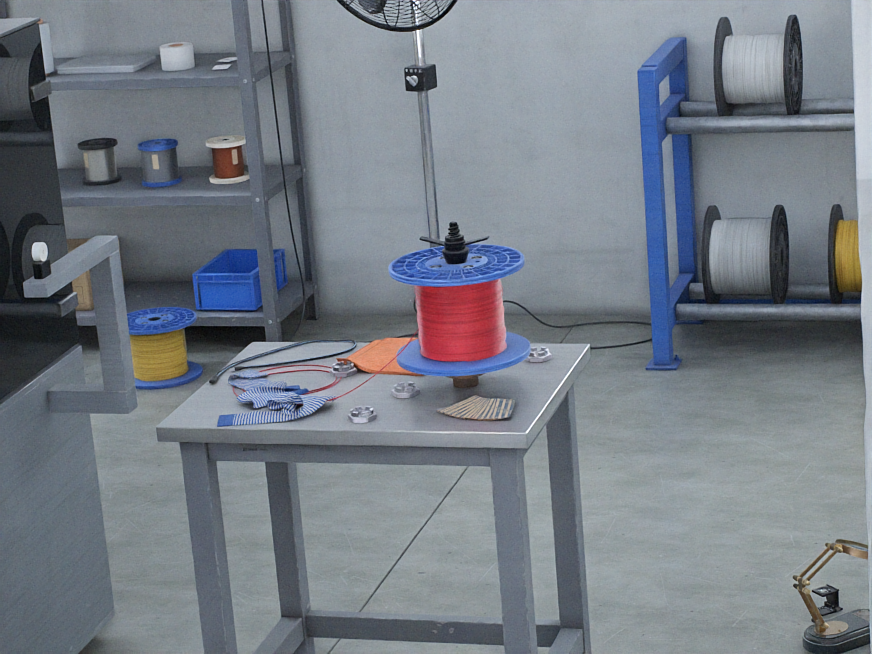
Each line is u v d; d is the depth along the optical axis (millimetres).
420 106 6910
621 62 7198
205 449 4405
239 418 4381
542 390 4405
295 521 4876
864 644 4992
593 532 5722
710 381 6748
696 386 6715
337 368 4580
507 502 4268
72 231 7867
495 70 7312
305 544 5796
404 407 4373
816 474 5976
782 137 7133
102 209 7814
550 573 5500
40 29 7299
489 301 4371
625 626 5183
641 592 5353
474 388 4448
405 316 7621
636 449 6257
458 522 5855
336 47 7429
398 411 4354
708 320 7316
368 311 7665
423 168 6975
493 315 4382
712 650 5030
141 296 7646
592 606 5300
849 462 6039
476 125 7381
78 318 7483
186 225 7749
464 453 4274
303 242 7630
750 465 6075
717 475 6025
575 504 4685
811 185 7152
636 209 7322
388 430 4258
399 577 5549
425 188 6988
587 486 6023
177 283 7765
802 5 7000
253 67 7102
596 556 5576
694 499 5878
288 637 4848
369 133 7484
